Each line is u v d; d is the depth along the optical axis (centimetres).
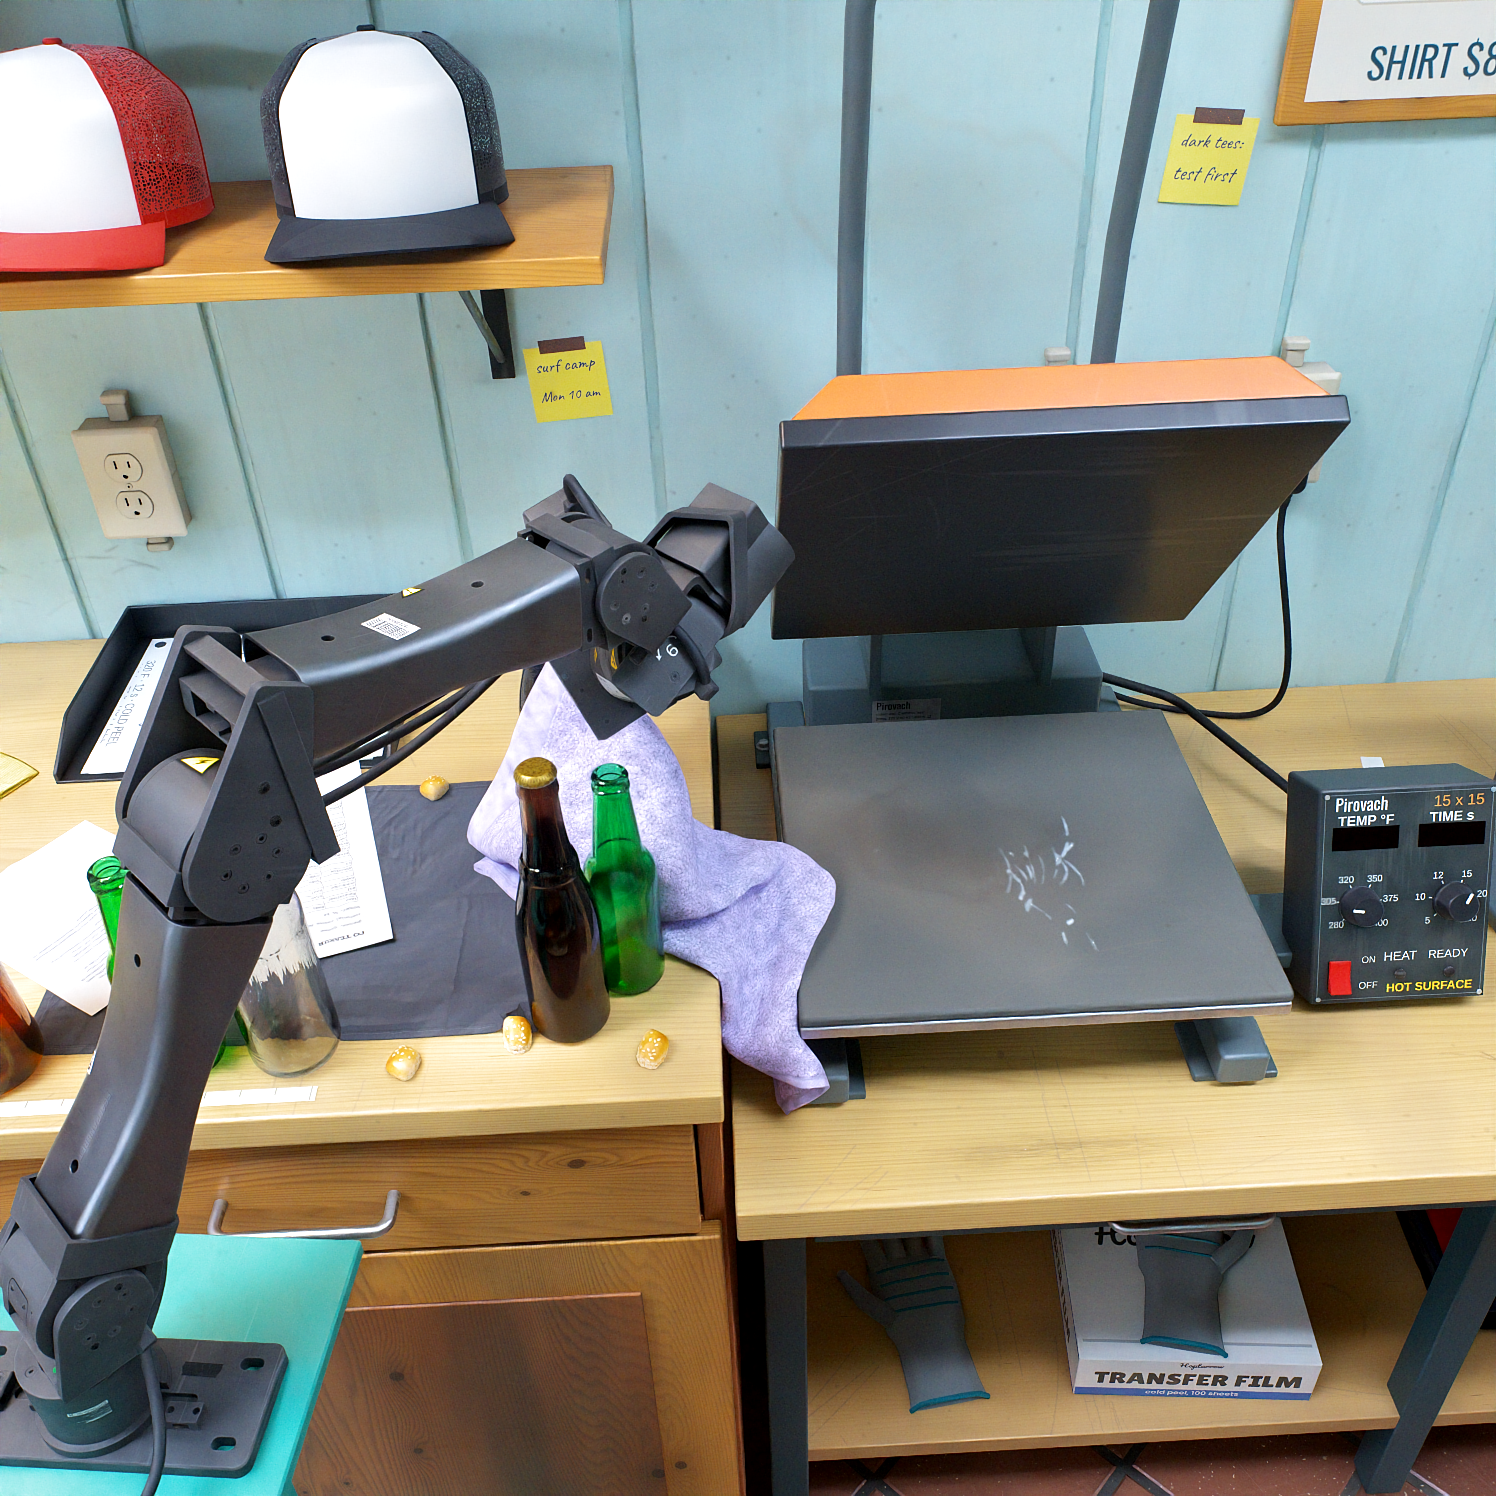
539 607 76.8
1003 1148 114.2
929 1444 151.8
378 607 75.0
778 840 139.4
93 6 118.1
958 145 127.3
